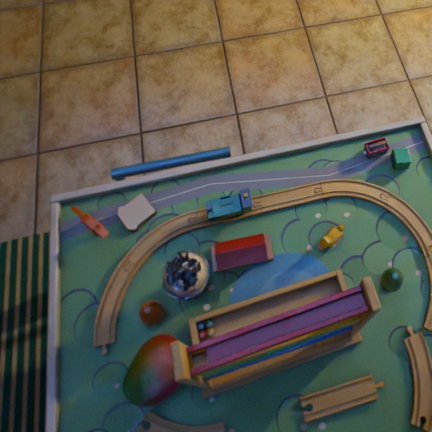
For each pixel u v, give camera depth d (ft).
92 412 3.094
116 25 6.630
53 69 6.212
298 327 2.587
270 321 2.560
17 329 4.661
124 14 6.737
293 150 4.074
